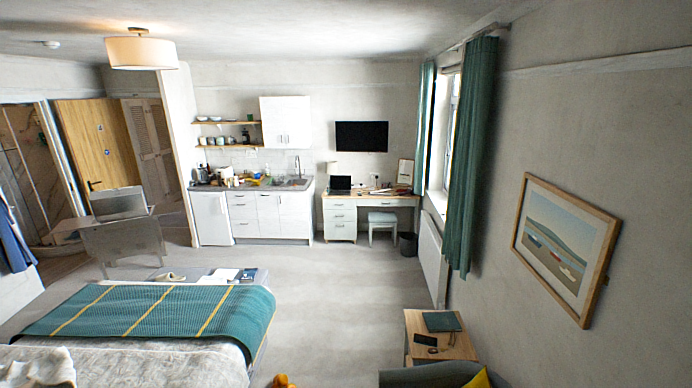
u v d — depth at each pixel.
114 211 3.199
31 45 2.444
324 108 4.043
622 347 0.863
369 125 3.906
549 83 1.214
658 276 0.757
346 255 3.930
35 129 4.176
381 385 1.609
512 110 1.522
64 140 3.583
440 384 1.580
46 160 4.322
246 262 3.808
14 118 3.927
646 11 0.793
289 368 2.340
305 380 2.241
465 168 1.846
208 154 4.355
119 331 1.859
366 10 1.549
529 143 1.361
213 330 1.846
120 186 4.190
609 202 0.911
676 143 0.714
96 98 4.004
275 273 3.567
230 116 4.157
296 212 3.958
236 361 1.660
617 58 0.860
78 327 1.892
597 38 0.961
